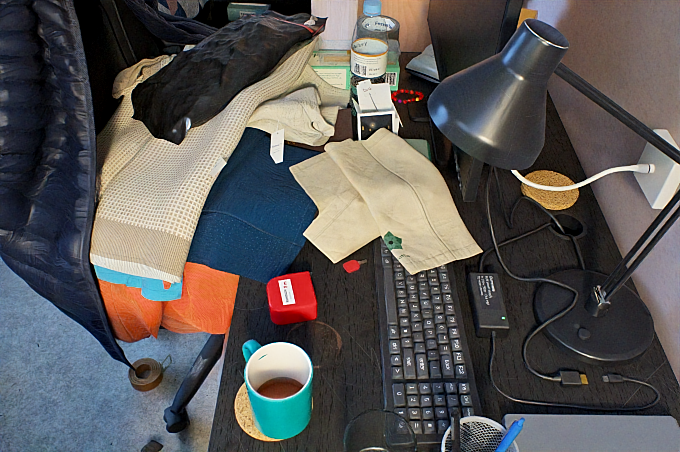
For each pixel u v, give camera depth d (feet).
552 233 3.358
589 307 2.847
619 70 3.489
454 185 3.638
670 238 2.903
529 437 2.396
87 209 3.182
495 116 1.966
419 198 3.235
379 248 3.180
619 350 2.726
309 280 2.897
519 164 2.050
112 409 5.131
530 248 3.267
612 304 2.909
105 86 3.988
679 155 2.279
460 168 3.166
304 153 3.557
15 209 3.228
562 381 2.630
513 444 2.114
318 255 3.181
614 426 2.441
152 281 3.189
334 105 4.155
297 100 3.592
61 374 5.362
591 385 2.658
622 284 2.748
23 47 2.903
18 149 2.971
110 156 3.456
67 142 3.250
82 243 3.177
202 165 3.221
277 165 3.467
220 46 3.847
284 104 3.515
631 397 2.620
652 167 2.932
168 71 3.860
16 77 2.894
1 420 5.029
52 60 3.127
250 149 3.495
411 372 2.608
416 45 5.523
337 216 3.161
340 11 5.679
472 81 2.014
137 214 3.155
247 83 3.811
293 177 3.385
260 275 3.051
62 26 3.087
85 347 5.575
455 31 3.426
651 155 2.965
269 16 4.023
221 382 2.613
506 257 3.212
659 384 2.672
